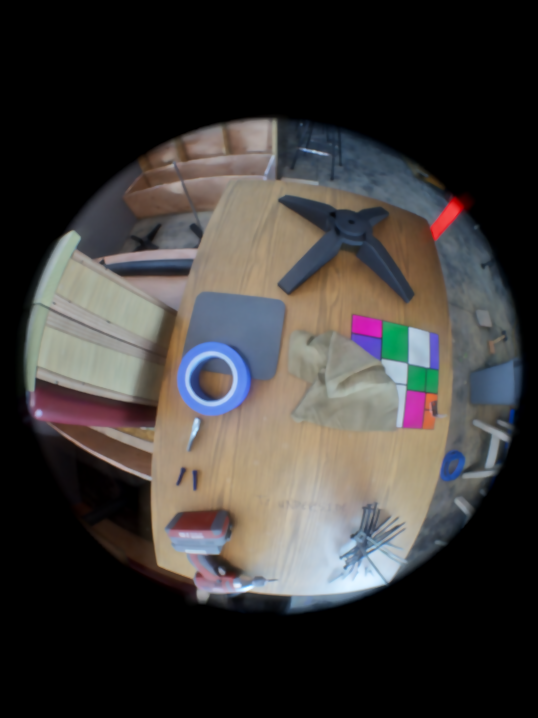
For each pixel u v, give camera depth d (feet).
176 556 1.060
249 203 1.452
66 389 0.648
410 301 1.308
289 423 1.206
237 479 1.161
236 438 1.197
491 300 4.102
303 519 1.115
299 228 1.401
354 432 1.191
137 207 4.069
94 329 0.787
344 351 1.198
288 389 1.234
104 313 0.803
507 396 2.411
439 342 1.263
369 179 4.734
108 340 0.867
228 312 1.294
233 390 1.082
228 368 1.243
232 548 1.083
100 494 3.501
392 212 1.443
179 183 3.470
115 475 3.484
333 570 1.034
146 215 4.474
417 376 1.229
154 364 1.345
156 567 2.504
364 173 4.791
